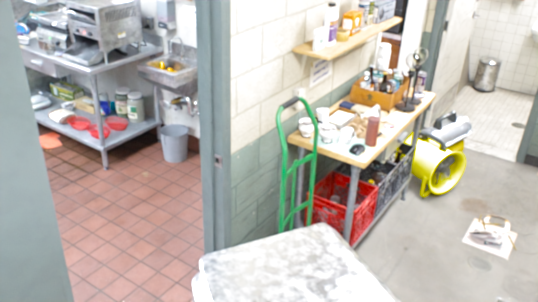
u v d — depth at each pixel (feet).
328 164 11.540
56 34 12.999
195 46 13.039
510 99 18.687
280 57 8.319
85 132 13.910
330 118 9.898
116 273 10.105
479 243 11.226
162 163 13.929
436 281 10.156
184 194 12.628
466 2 15.403
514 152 15.057
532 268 10.576
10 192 4.555
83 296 9.541
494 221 11.991
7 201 4.549
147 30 13.868
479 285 10.090
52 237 5.175
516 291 9.972
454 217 12.087
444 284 10.087
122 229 11.339
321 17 9.084
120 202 12.252
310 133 9.204
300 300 5.419
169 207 12.125
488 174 13.892
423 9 13.880
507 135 16.046
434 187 12.686
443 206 12.479
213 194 8.173
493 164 14.387
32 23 14.497
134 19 12.648
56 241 5.242
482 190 13.170
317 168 11.072
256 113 8.214
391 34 15.477
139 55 13.067
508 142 15.620
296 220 10.199
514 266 10.615
